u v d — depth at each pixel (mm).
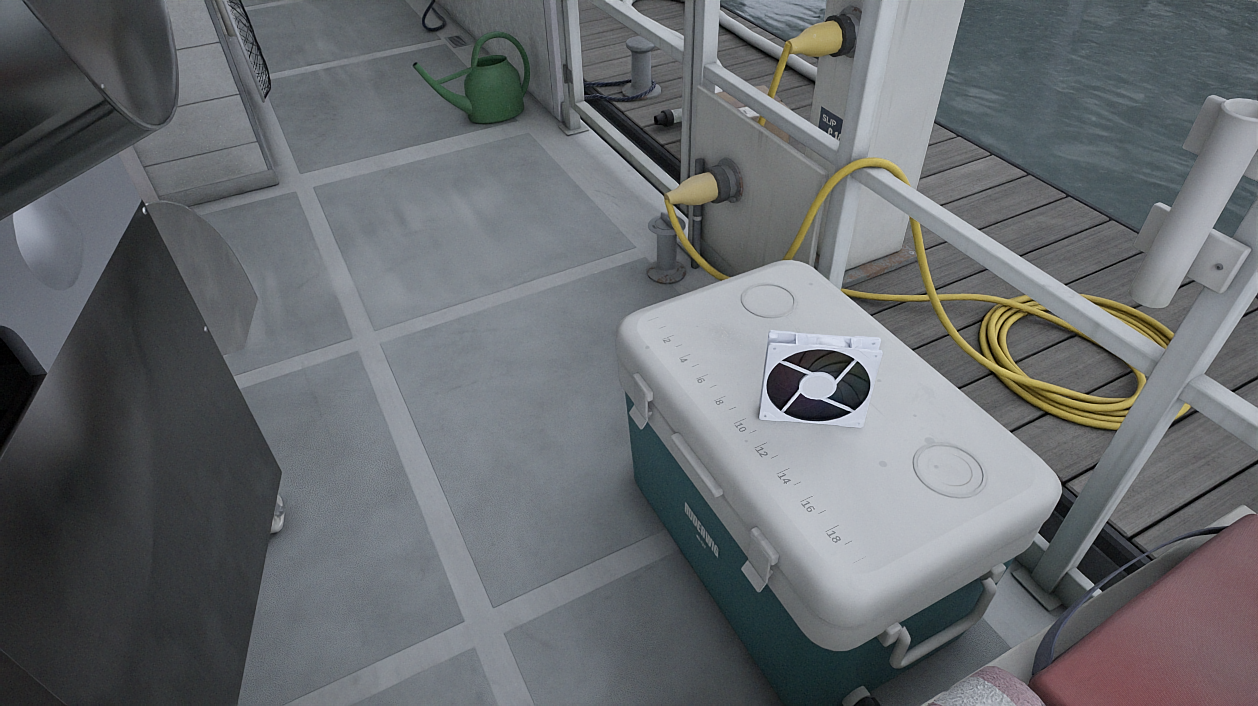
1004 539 964
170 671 915
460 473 1508
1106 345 1037
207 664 1009
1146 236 920
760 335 1200
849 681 1064
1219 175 788
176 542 972
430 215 2201
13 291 731
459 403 1648
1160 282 879
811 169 1448
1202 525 1382
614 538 1390
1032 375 1671
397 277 1986
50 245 774
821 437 1044
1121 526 1385
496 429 1591
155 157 2151
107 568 819
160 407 980
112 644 809
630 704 1171
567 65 2412
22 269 748
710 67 1688
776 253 1651
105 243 904
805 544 922
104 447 844
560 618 1278
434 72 2948
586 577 1334
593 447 1549
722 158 1721
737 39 3125
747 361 1157
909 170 1803
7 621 664
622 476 1493
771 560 951
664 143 2489
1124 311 1790
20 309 737
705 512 1158
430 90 2828
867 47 1242
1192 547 859
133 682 837
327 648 1248
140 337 954
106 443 849
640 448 1350
